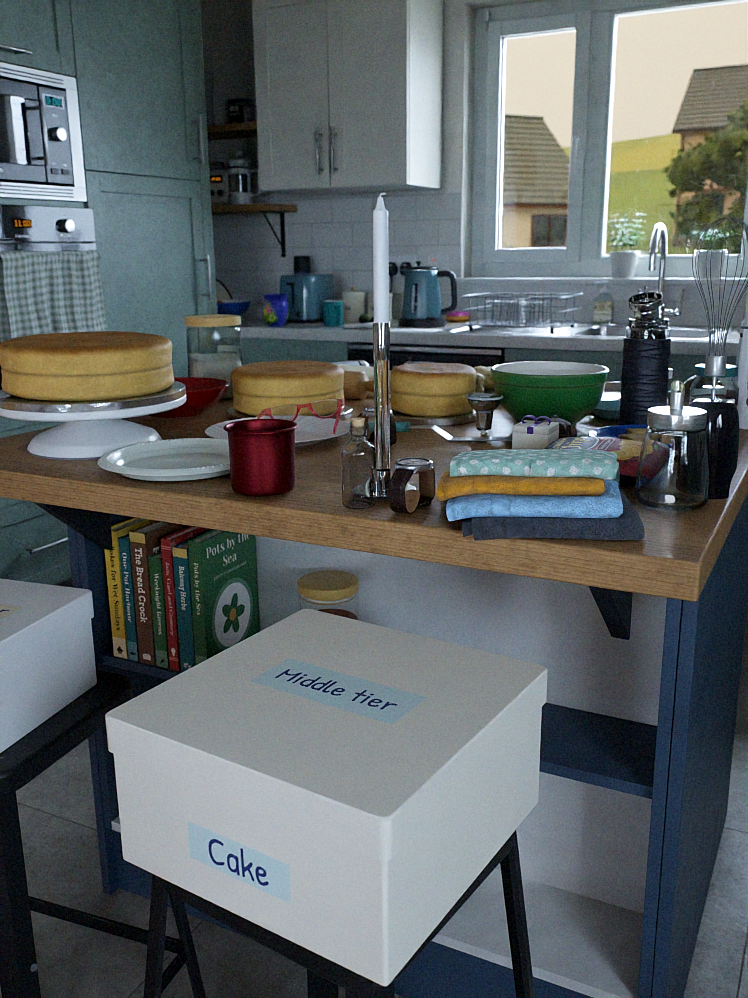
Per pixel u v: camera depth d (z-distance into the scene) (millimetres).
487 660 921
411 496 1049
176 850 813
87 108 2935
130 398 1305
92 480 1203
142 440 1375
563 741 1350
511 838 906
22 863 1033
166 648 1591
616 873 1483
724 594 1421
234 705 836
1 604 1137
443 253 3805
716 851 1863
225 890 788
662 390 1430
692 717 1206
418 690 860
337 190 3770
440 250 3808
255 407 1572
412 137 3441
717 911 1724
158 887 870
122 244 3149
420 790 703
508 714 831
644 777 1256
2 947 1032
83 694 1185
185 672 902
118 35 3030
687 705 1168
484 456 1018
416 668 905
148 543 1562
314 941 741
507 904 980
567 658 1433
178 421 1616
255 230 4184
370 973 714
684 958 1476
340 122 3510
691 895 1469
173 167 3325
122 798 840
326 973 751
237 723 804
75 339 1384
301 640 973
